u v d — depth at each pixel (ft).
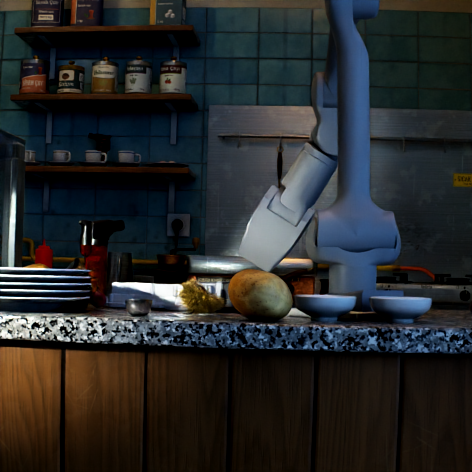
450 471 3.482
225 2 11.407
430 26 11.187
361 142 4.158
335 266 4.098
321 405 3.532
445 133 11.112
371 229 4.061
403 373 3.511
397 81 11.195
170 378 3.582
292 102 11.289
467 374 3.491
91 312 3.964
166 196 11.371
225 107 11.339
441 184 11.094
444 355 3.501
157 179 11.387
